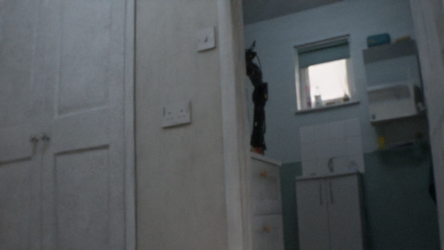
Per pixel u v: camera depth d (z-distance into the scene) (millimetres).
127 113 1911
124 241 1835
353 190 3441
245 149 1701
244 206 1638
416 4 2111
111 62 2025
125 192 1857
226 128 1683
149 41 1940
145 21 1970
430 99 2023
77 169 2024
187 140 1771
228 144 1668
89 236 1931
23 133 2240
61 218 2026
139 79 1931
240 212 1612
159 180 1801
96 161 1977
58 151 2096
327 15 4192
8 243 2181
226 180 1649
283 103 4256
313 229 3534
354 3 4088
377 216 3699
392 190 3677
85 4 2179
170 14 1912
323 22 4200
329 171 3862
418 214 3547
